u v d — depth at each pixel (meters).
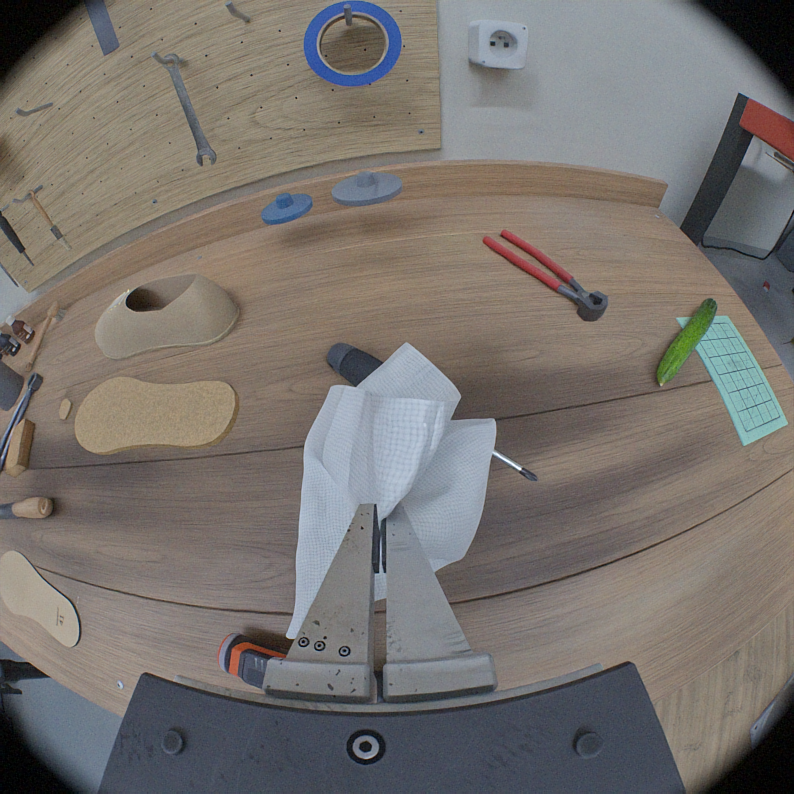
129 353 0.349
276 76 0.262
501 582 0.201
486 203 0.439
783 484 0.179
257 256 0.422
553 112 0.330
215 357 0.331
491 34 0.216
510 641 0.178
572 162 0.405
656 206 0.437
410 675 0.064
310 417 0.282
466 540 0.172
